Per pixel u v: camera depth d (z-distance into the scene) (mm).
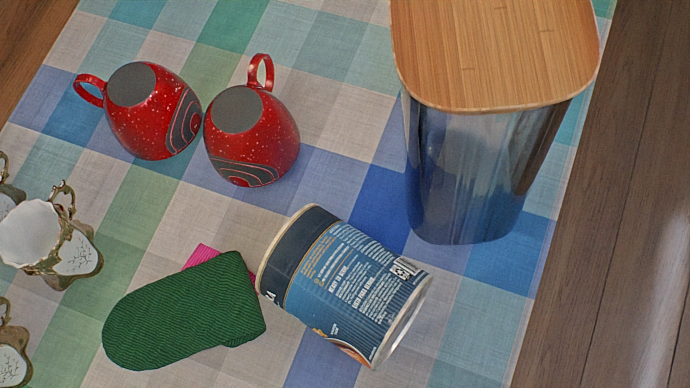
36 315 577
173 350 545
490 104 319
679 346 1343
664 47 1608
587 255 1438
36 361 561
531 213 559
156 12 689
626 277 1410
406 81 329
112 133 639
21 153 643
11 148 646
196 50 664
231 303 541
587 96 594
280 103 575
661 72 1583
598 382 1336
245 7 678
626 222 1455
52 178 628
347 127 611
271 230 581
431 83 327
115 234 597
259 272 491
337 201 584
